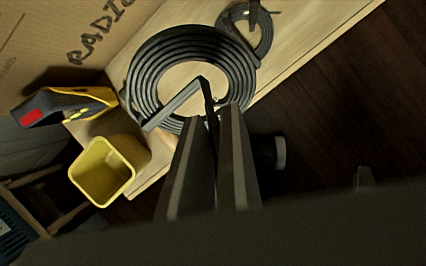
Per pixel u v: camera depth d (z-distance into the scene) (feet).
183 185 0.204
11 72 0.808
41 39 0.773
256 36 1.029
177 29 0.375
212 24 1.057
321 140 3.867
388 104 3.512
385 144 3.664
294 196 4.224
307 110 3.795
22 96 0.958
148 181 1.356
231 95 0.514
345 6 0.927
